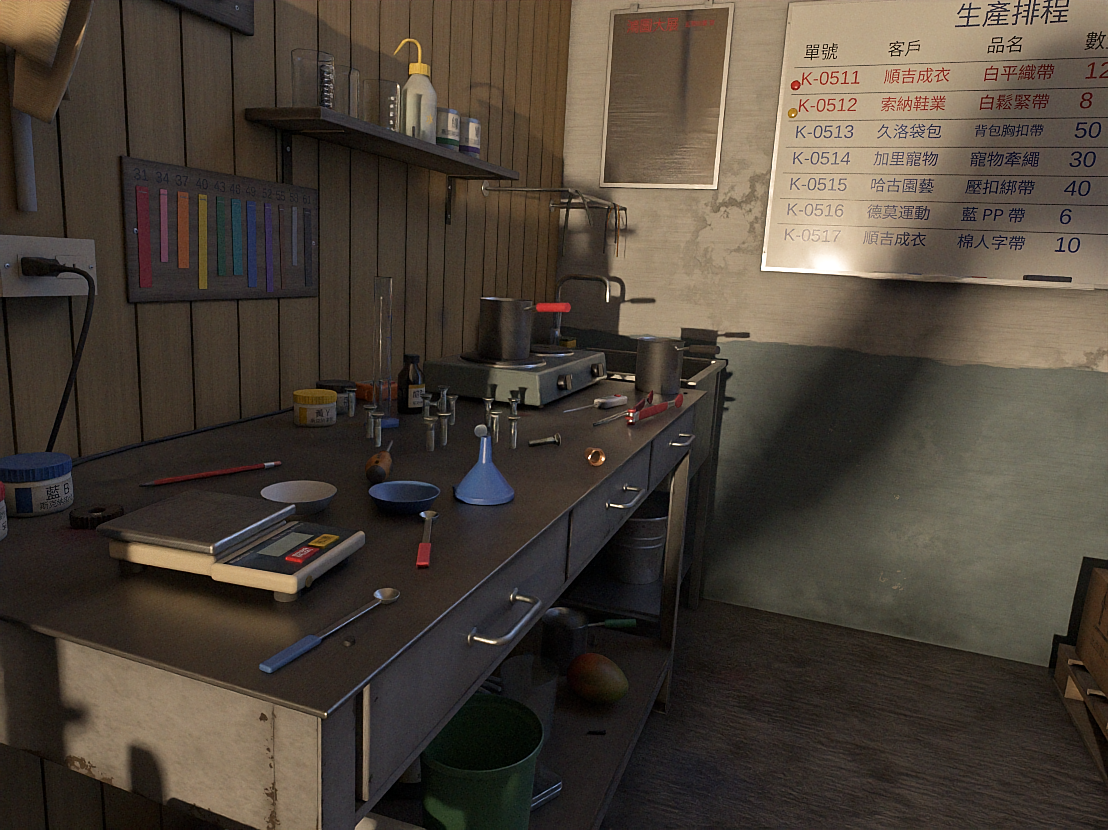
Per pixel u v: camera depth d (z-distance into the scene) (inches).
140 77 41.35
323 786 20.48
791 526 99.89
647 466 54.28
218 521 26.55
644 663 73.55
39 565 26.35
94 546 28.23
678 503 75.24
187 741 21.95
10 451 37.09
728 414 100.45
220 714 21.30
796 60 90.28
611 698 64.33
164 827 49.39
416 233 69.87
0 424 36.48
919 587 95.48
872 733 76.31
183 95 44.22
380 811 52.08
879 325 92.28
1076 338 85.35
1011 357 87.89
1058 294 85.28
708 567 104.79
